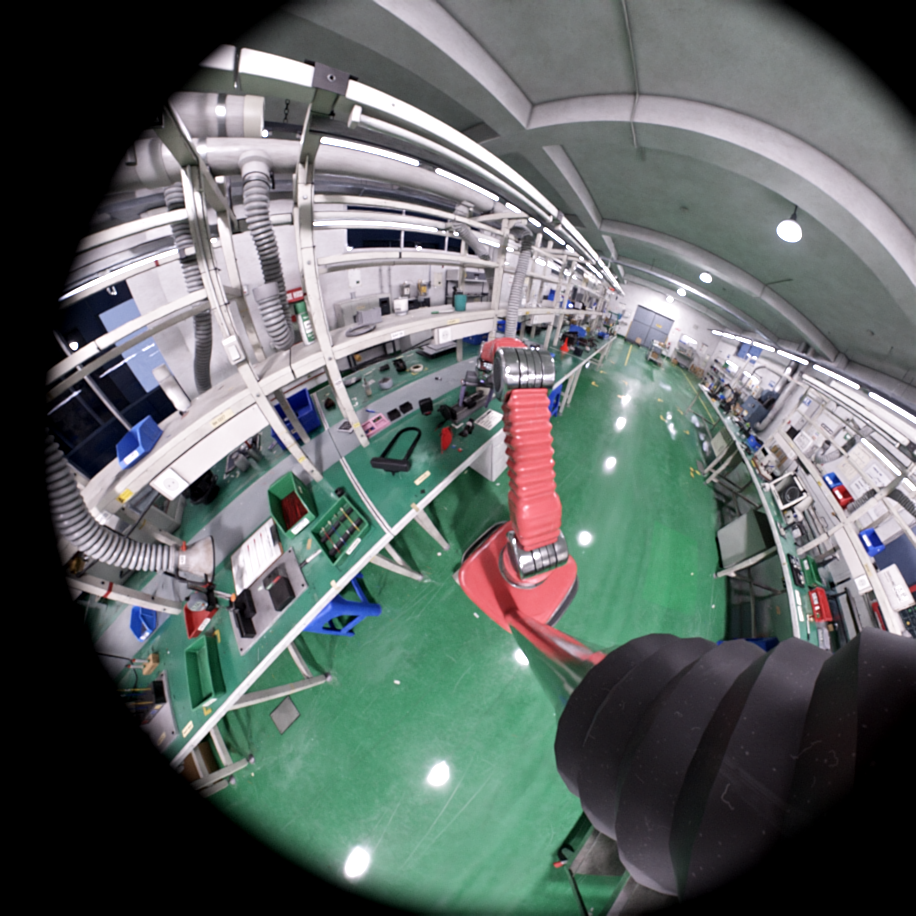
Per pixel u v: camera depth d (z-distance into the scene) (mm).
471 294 3895
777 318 2072
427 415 988
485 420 1060
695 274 3167
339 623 492
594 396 3284
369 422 850
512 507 361
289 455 533
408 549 1059
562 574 514
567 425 2498
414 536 1144
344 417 830
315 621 286
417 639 637
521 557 341
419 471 733
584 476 1911
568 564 543
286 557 259
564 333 2670
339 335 530
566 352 2316
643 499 1793
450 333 932
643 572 1205
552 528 352
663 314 8359
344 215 354
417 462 763
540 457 345
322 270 377
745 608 785
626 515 1624
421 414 996
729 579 1067
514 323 1202
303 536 351
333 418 803
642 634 816
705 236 1478
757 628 578
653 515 1652
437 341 892
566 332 2632
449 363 1532
